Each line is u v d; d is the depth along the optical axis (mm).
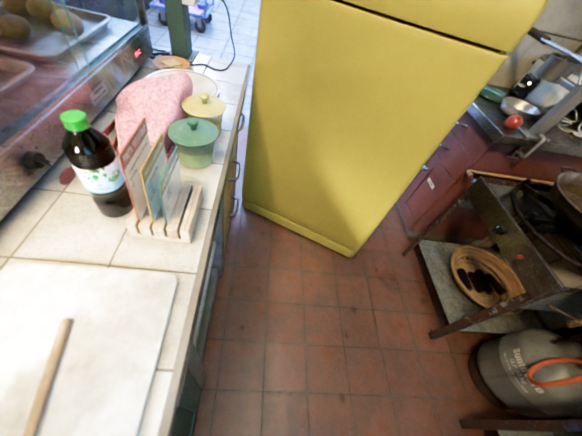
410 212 1736
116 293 401
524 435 1008
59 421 303
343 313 1394
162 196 406
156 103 648
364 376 1216
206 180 601
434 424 1147
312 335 1293
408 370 1268
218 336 1215
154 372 354
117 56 710
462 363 1337
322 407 1111
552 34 1335
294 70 1008
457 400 1224
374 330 1364
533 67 1296
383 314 1430
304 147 1222
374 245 1729
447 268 1484
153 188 427
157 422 324
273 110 1161
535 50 1382
